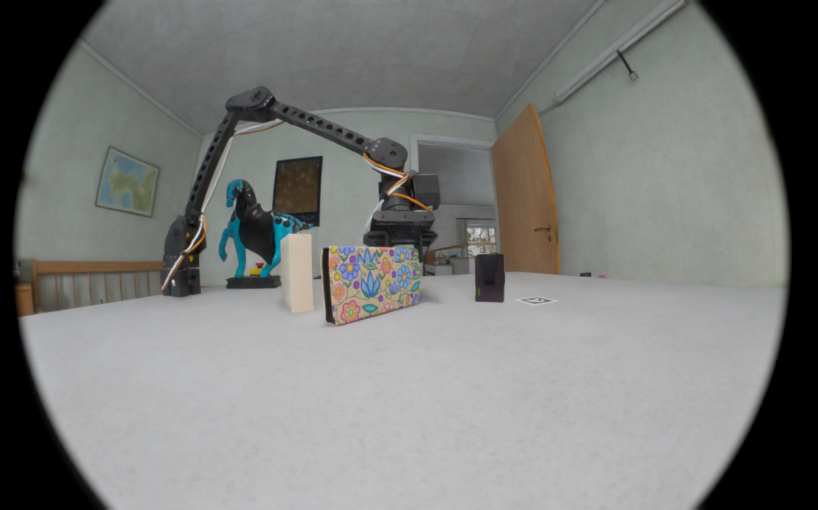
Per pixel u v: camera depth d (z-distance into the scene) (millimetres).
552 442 59
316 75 1417
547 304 311
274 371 135
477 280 388
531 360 143
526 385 111
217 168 1803
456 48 1185
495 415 89
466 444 72
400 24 974
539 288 473
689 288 179
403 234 416
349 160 1958
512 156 1676
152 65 491
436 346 196
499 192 2016
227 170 1819
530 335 195
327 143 1940
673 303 154
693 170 313
